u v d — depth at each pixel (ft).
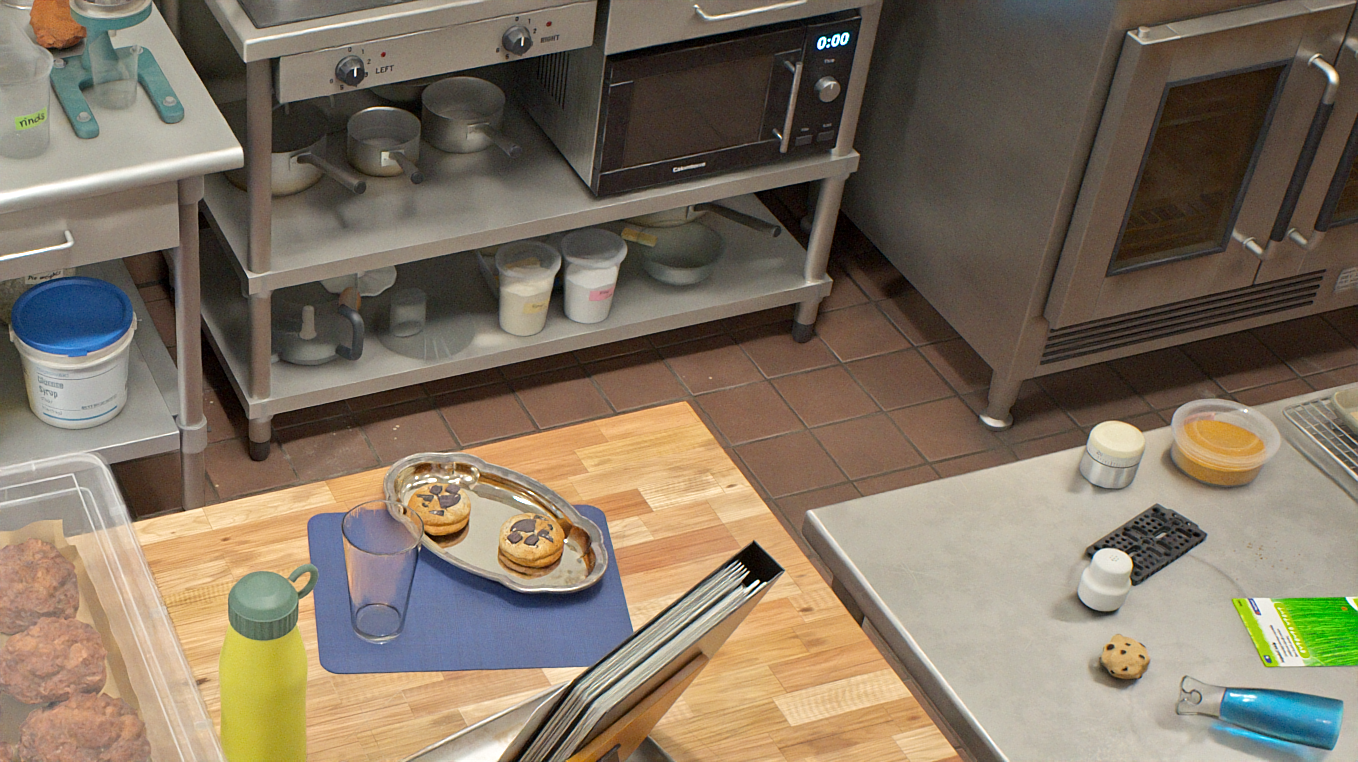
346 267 12.608
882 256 14.797
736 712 7.733
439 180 13.122
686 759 7.579
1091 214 11.993
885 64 13.438
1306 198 12.395
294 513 8.594
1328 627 7.962
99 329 12.162
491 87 13.466
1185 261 12.454
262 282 12.504
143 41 11.923
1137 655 7.772
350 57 11.601
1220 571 8.215
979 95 12.573
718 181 13.007
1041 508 8.508
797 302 13.965
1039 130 12.107
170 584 8.321
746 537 8.398
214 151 11.090
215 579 8.332
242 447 13.559
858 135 13.909
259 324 12.724
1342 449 8.699
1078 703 7.750
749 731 7.664
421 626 8.098
